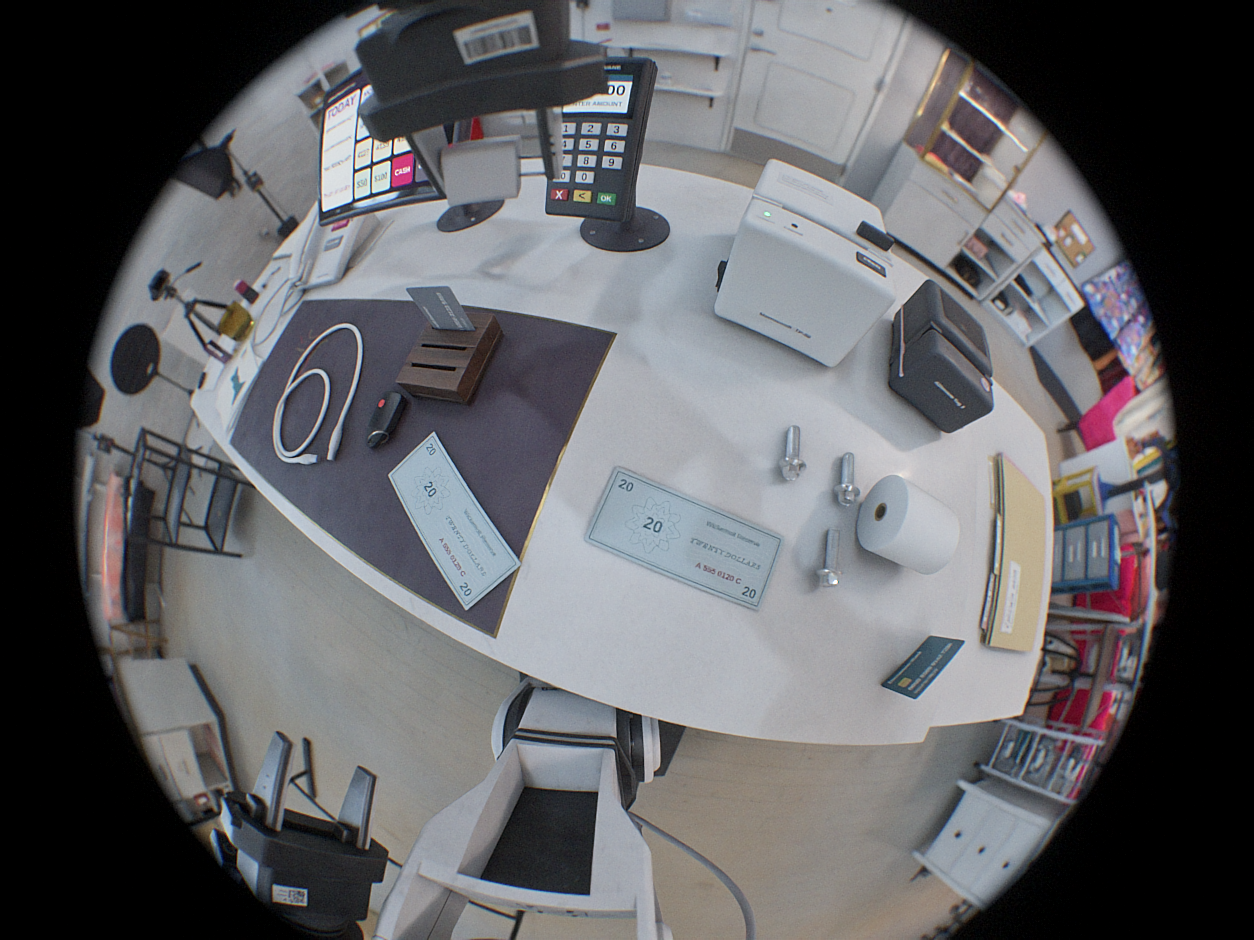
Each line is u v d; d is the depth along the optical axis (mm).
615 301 320
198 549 662
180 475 577
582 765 239
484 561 260
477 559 260
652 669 242
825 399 294
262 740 715
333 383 307
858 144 1052
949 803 629
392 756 808
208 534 823
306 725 795
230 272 1096
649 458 280
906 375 261
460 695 889
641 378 297
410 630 936
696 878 684
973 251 1040
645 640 248
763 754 836
